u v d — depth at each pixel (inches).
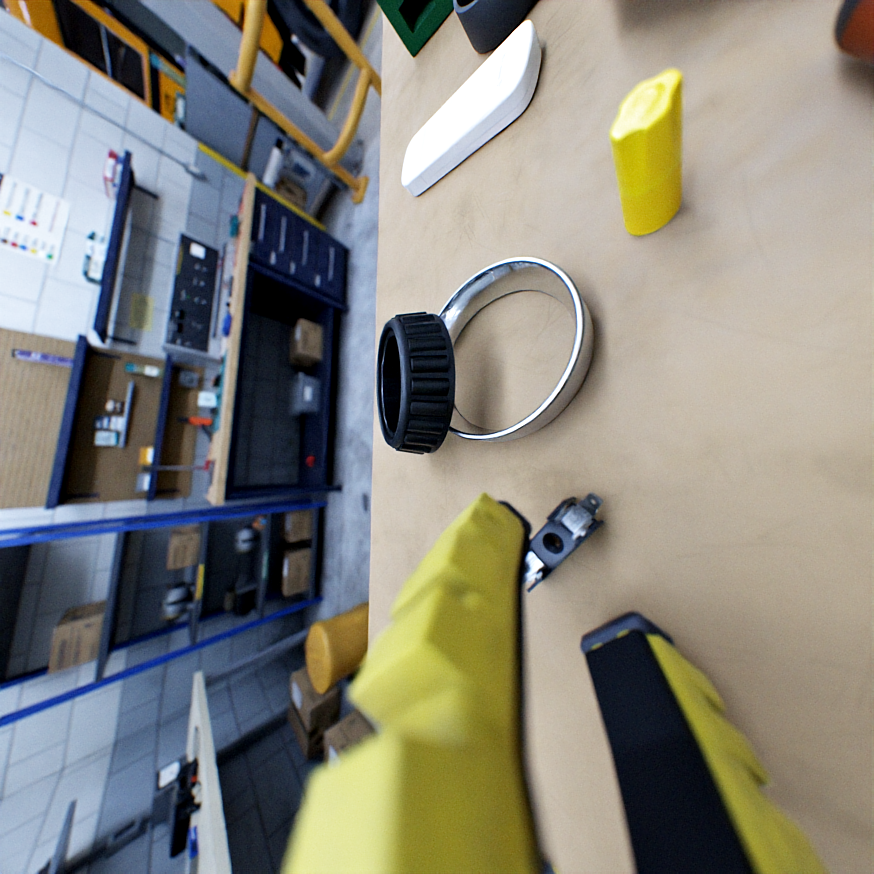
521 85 4.75
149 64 124.68
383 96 9.59
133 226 77.96
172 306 78.16
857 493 2.27
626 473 3.44
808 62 2.68
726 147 3.05
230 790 57.45
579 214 4.18
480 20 5.37
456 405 5.67
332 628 61.11
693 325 3.11
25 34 68.05
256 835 50.45
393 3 7.17
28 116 67.17
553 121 4.65
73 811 47.25
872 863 2.08
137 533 73.84
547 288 4.24
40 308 65.73
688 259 3.20
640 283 3.52
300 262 88.80
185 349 79.43
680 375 3.15
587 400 3.85
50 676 61.79
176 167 87.97
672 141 2.54
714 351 2.97
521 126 5.13
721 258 3.00
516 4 5.08
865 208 2.37
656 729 2.06
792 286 2.62
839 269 2.44
